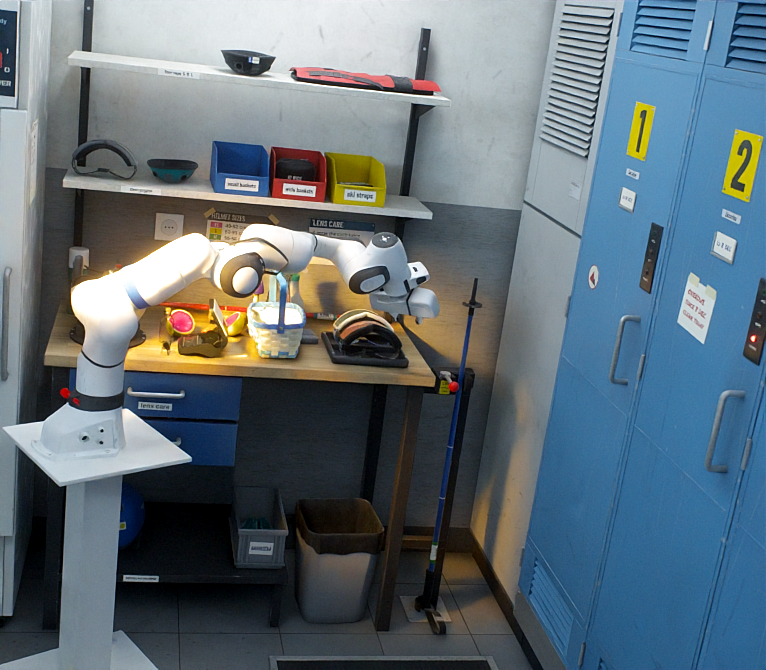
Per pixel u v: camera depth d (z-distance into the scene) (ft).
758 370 6.919
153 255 8.576
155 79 10.661
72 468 8.317
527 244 11.420
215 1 10.542
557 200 10.668
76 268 9.775
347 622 11.171
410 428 10.461
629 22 9.131
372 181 10.986
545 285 10.840
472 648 11.016
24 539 10.957
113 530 8.990
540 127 11.260
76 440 8.494
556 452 10.099
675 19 8.445
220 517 11.719
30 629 10.389
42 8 9.415
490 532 11.995
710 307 7.542
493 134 11.446
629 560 8.510
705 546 7.413
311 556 10.800
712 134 7.670
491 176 11.582
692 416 7.695
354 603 11.096
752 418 6.951
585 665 9.183
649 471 8.277
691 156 7.946
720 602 7.184
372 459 12.058
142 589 11.300
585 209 9.977
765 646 6.655
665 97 8.406
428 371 10.352
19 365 9.475
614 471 8.872
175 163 10.685
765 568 6.707
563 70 10.701
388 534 10.846
